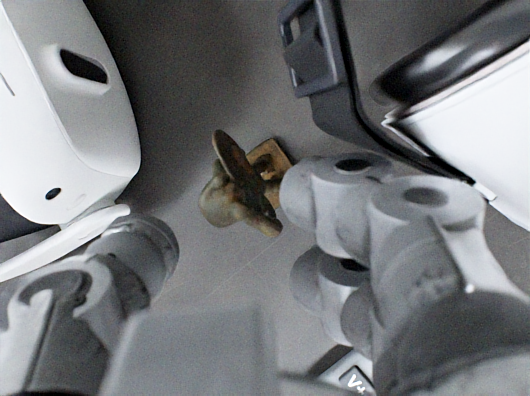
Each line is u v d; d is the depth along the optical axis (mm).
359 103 112
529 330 63
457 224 90
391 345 81
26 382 81
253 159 223
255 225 158
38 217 175
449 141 118
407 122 124
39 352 87
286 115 223
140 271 125
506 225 204
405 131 134
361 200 107
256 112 227
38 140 155
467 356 62
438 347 65
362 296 122
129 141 207
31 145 154
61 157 162
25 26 156
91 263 116
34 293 105
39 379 82
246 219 139
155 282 129
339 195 114
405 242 87
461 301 70
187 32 232
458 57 107
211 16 229
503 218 204
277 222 167
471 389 54
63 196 175
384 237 97
